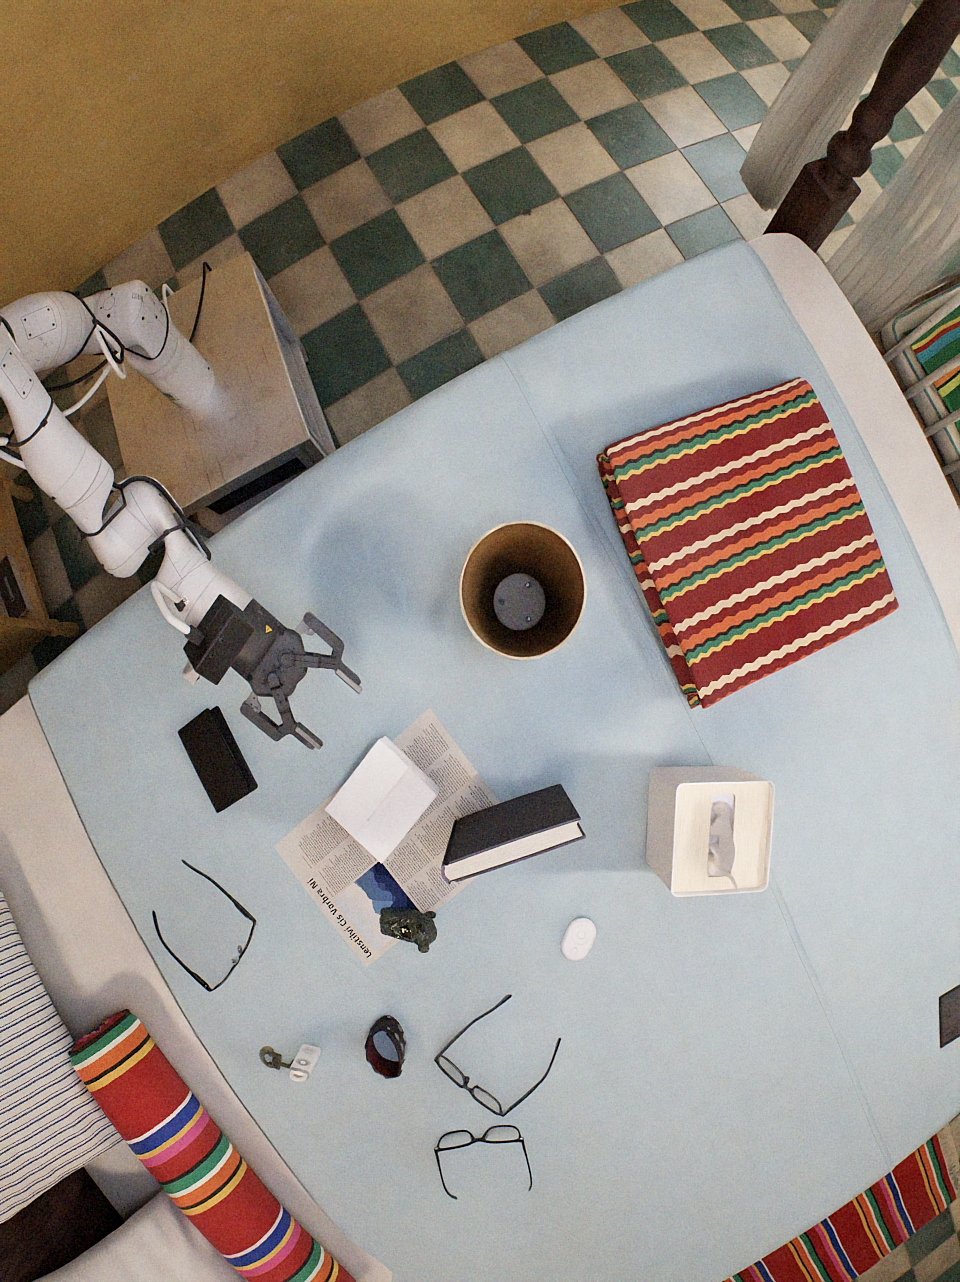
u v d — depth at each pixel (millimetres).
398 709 978
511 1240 948
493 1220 950
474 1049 962
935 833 974
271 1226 852
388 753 924
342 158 1665
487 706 978
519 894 970
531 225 1658
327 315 1648
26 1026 818
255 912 967
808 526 943
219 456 1154
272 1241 835
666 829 858
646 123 1672
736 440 940
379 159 1665
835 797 976
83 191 1359
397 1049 912
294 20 1259
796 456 934
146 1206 865
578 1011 964
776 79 1684
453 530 986
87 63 1016
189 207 1660
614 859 972
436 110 1671
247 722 976
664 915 969
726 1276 939
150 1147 812
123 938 970
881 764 978
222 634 647
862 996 966
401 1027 960
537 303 1650
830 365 1002
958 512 1004
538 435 990
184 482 1153
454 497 987
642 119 1673
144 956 968
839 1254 1559
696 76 1681
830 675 982
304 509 978
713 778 853
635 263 1655
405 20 1437
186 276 1653
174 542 743
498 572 955
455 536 985
